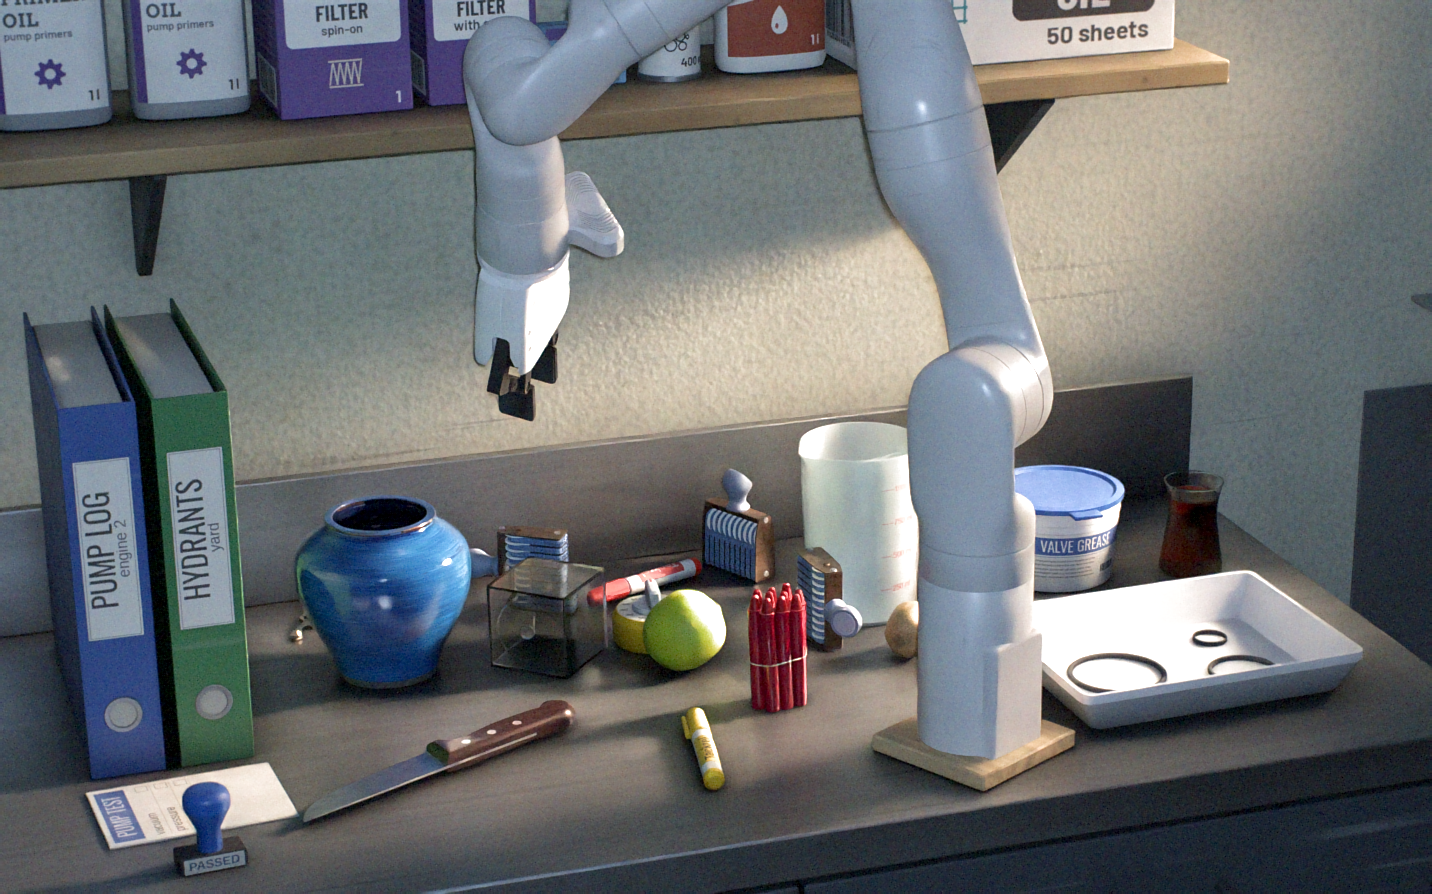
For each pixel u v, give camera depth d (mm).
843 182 2858
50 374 2421
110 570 2361
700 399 2886
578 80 2268
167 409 2333
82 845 2303
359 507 2602
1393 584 3110
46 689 2585
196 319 2709
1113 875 2409
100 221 2654
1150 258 2986
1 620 2688
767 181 2834
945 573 2356
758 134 2816
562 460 2804
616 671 2606
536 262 2398
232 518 2379
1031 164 2913
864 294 2903
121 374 2388
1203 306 3022
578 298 2815
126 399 2356
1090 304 2982
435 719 2516
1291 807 2443
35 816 2352
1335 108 2995
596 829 2318
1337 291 3064
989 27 2657
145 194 2528
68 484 2328
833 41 2698
